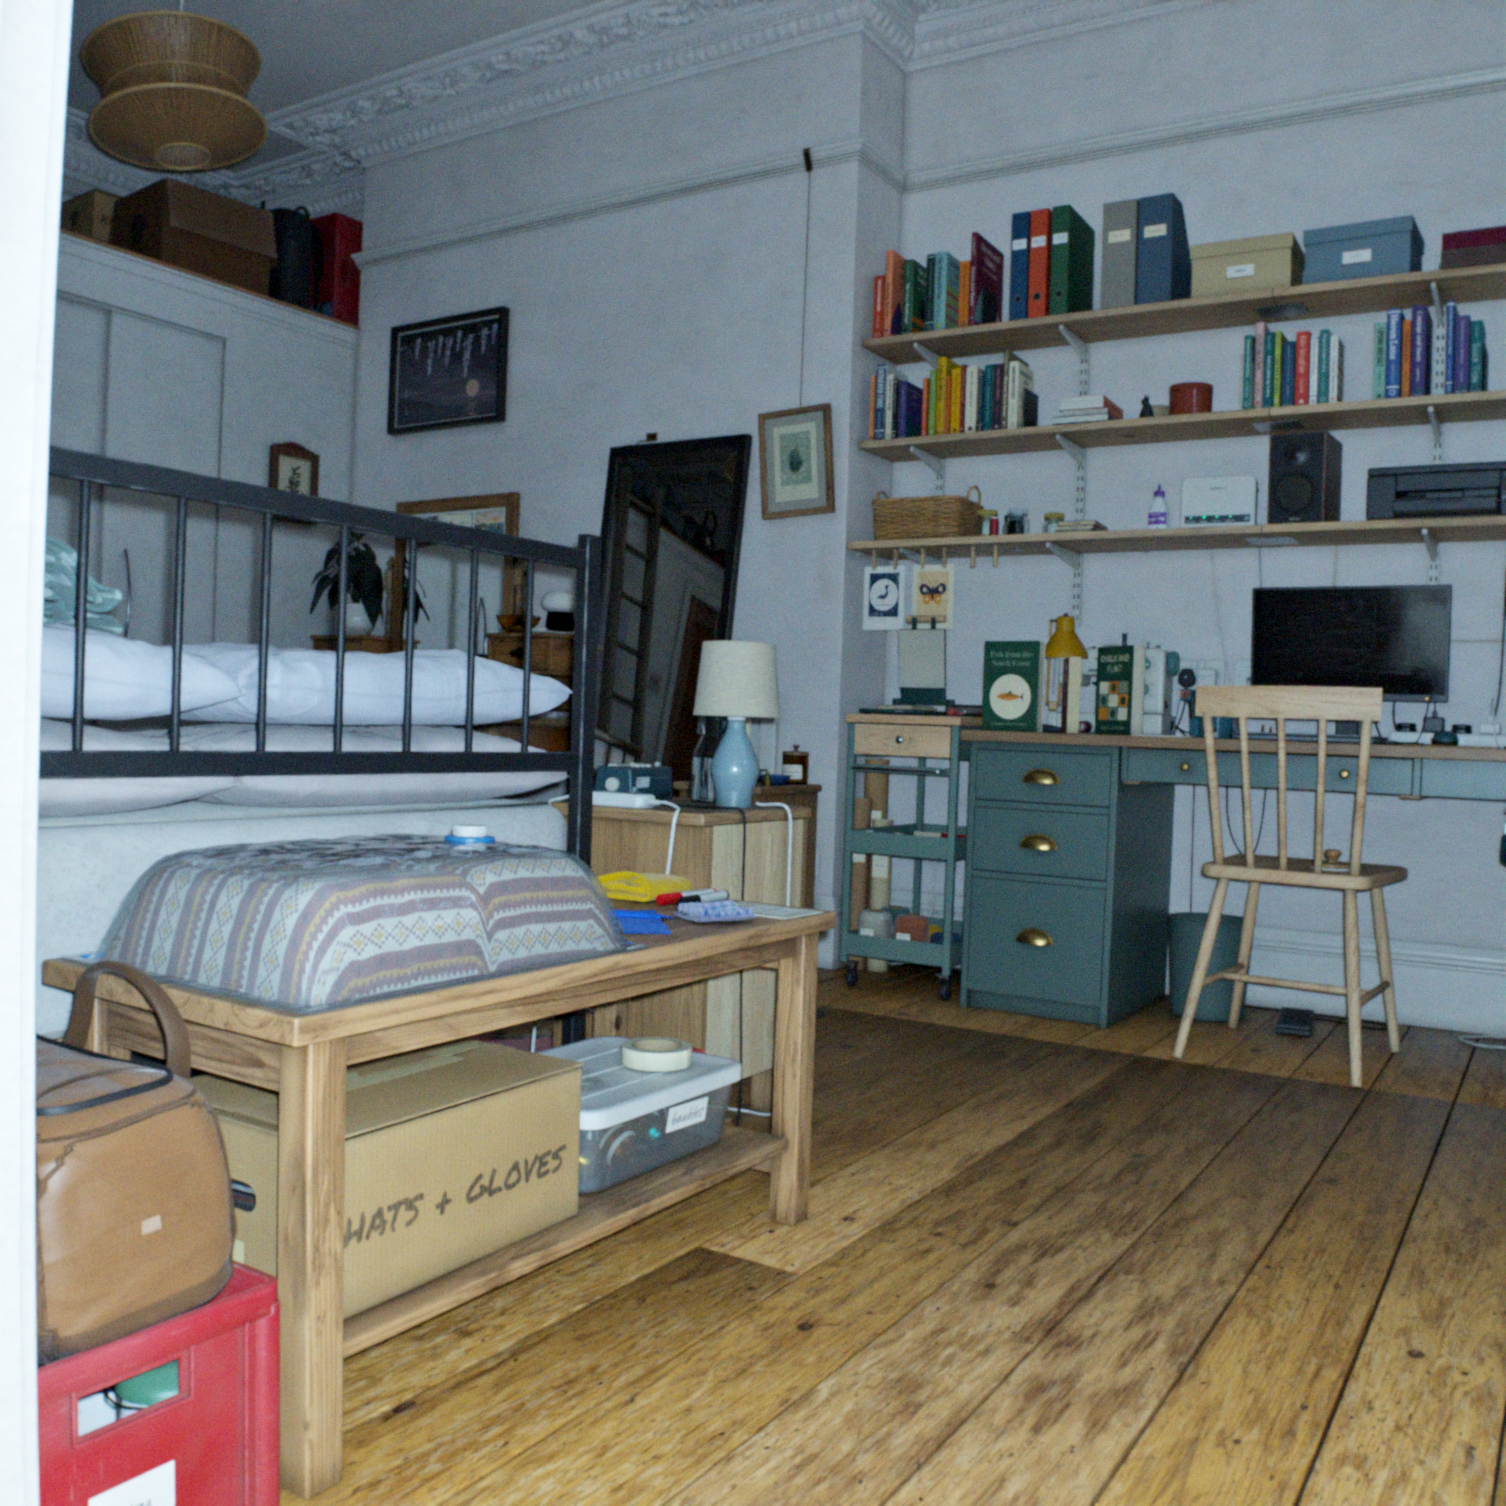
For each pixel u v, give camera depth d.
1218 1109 2.673
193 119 3.658
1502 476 3.184
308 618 5.127
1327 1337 1.637
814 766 4.170
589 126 4.642
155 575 4.578
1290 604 3.570
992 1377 1.519
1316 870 2.983
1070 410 3.812
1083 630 4.035
